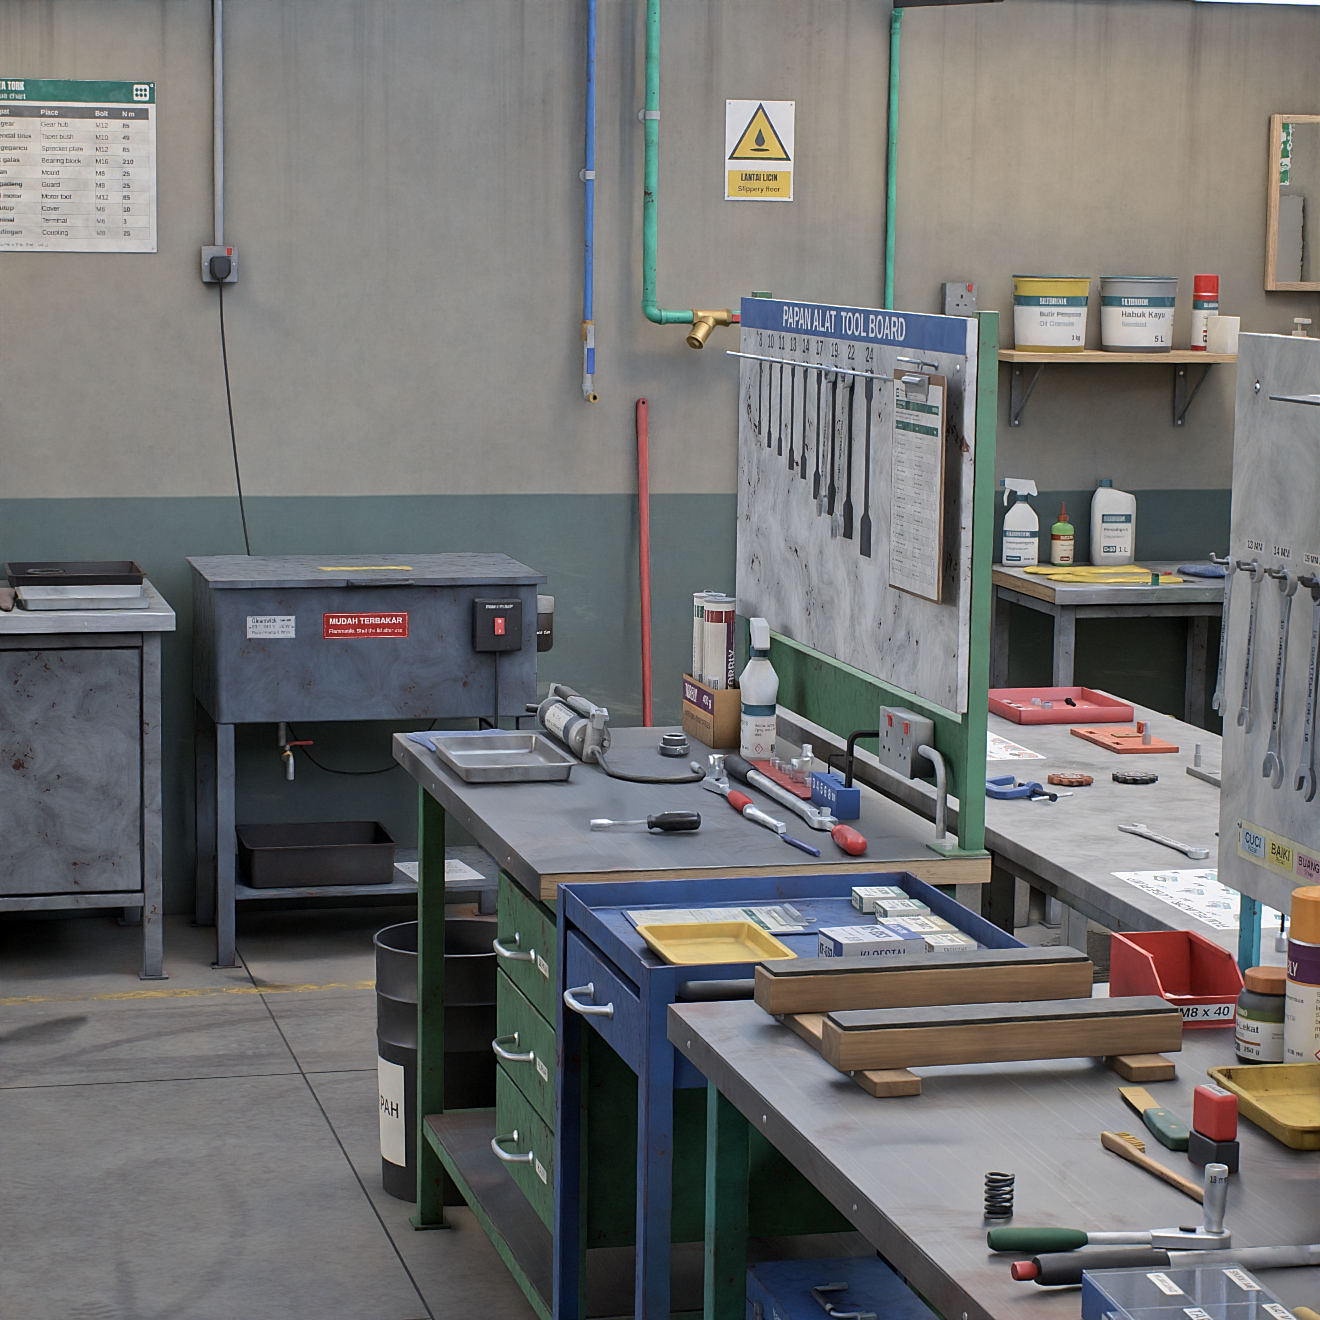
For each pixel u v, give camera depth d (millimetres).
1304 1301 2631
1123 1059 3321
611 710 8191
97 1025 6883
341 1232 5502
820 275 8170
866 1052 3259
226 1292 5187
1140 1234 2759
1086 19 8252
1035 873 4604
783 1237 4862
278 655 7352
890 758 4692
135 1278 5249
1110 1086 3283
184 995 7159
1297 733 3511
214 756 7956
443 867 5451
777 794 4848
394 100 7844
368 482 7957
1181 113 8350
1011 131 8243
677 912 4270
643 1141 3853
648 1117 3846
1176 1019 3346
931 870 4459
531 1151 4620
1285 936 3908
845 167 8148
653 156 7934
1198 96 8355
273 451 7888
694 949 4066
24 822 7196
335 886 7523
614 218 8019
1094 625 8486
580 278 8018
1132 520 8348
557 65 7931
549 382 8035
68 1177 5794
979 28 8185
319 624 7366
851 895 4398
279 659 7354
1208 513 8522
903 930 3992
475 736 5264
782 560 5276
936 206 8221
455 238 7927
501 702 7497
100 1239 5446
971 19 8176
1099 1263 2653
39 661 7156
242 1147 5996
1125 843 4583
